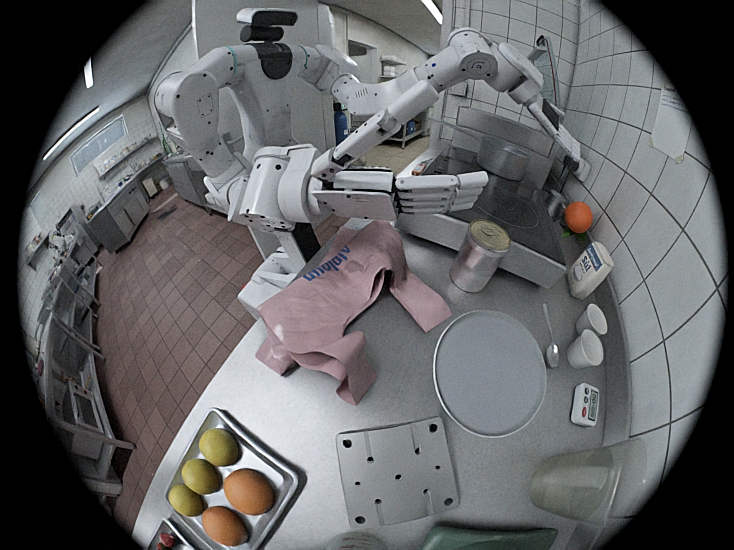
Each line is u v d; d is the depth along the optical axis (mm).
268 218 227
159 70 1021
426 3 858
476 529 102
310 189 204
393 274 334
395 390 243
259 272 1036
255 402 221
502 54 181
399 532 115
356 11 1252
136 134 1997
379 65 2433
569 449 145
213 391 220
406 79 298
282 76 318
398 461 165
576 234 444
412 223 397
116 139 2097
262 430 198
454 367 257
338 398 235
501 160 472
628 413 104
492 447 182
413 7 1066
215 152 339
